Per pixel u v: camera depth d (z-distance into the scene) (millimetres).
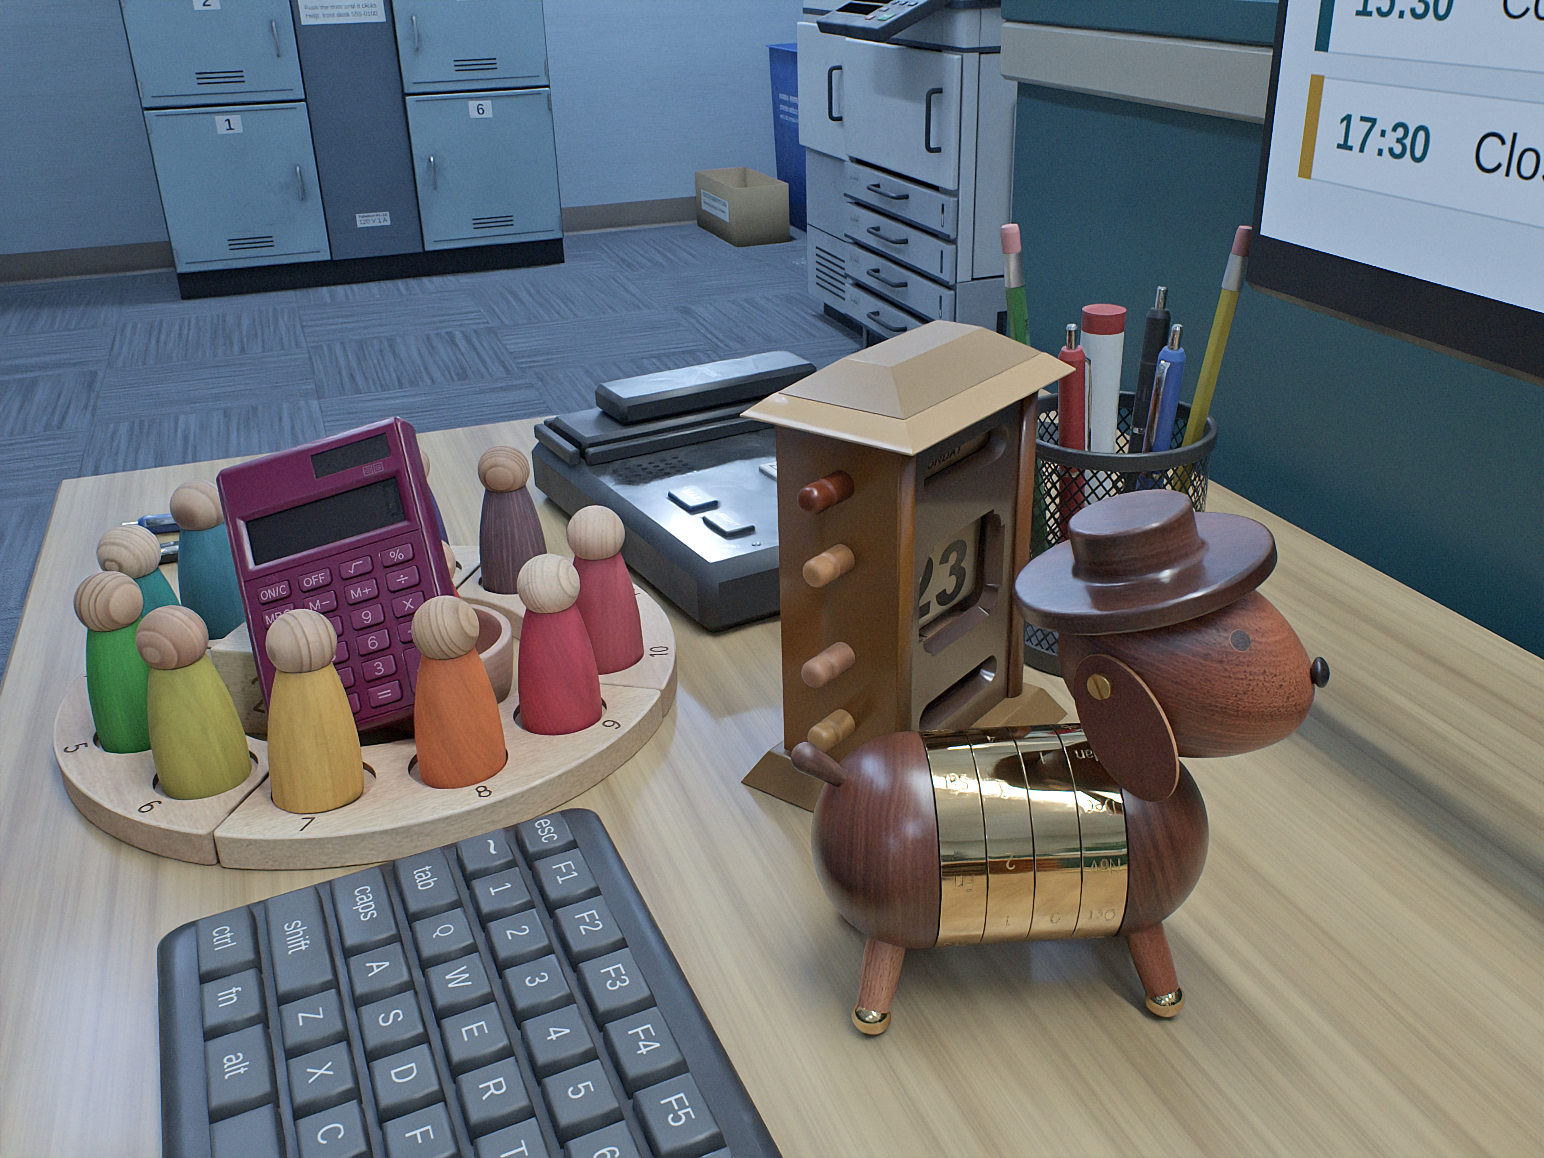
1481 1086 367
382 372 3566
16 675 592
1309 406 729
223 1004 377
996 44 2869
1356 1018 391
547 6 4808
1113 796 370
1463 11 401
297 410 3294
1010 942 384
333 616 511
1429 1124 356
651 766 516
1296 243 481
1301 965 411
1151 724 348
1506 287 402
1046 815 368
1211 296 790
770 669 581
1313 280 477
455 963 385
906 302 3266
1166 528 346
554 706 509
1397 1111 360
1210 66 744
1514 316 402
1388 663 574
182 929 417
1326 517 731
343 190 4343
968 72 2871
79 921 442
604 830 447
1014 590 369
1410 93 424
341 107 4252
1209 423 555
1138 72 804
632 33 4939
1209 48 742
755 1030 391
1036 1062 378
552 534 717
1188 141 787
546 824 441
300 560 516
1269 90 482
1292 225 481
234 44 4080
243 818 468
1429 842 463
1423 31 415
